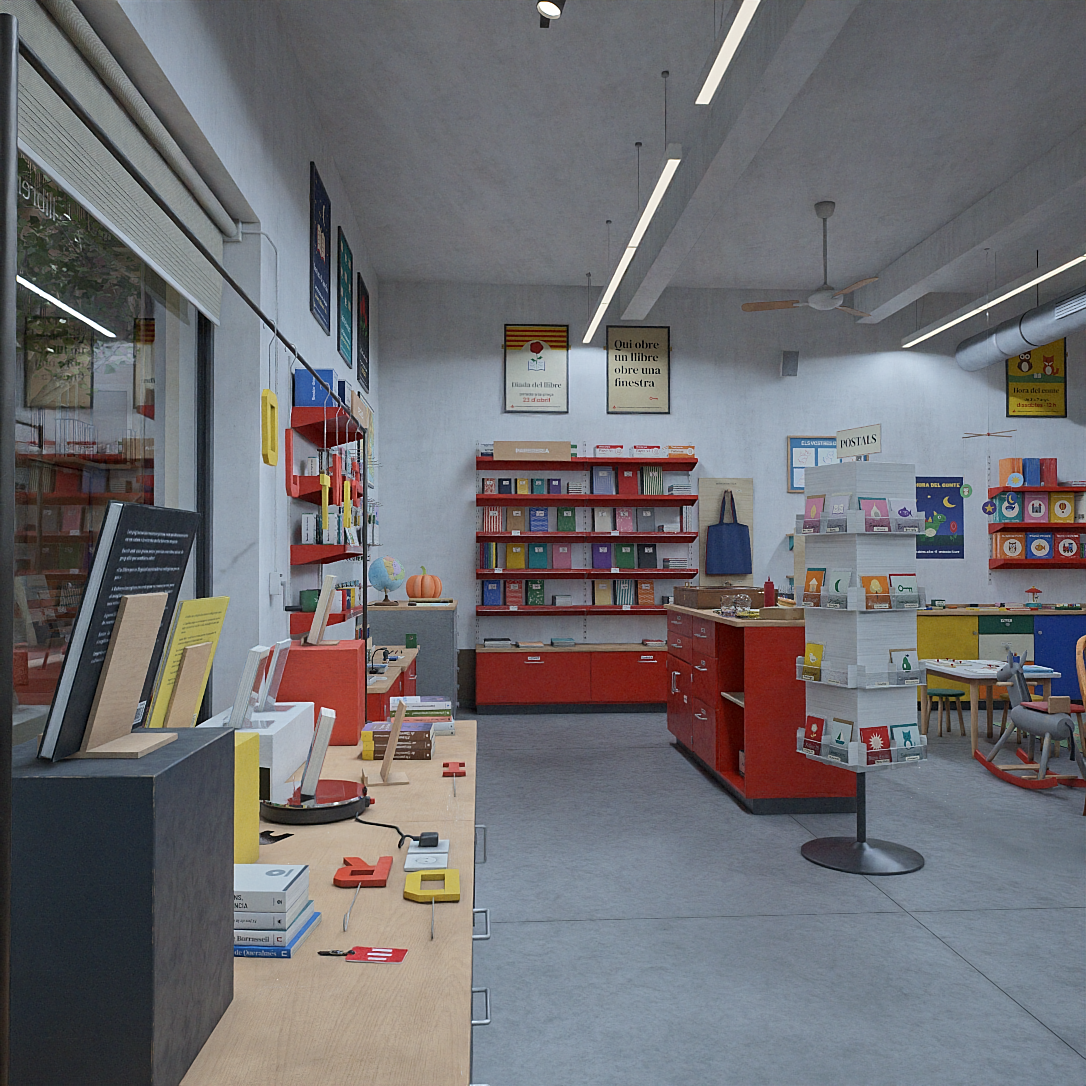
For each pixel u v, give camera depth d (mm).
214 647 1930
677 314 7987
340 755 2987
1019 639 7643
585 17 4011
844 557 3770
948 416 8125
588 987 2700
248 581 3592
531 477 7881
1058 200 5319
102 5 2206
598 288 7947
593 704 7520
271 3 3804
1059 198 5290
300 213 4419
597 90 4635
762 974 2783
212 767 1233
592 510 7873
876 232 6652
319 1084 1114
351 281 6074
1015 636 7641
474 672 7810
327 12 3973
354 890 1767
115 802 1034
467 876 1845
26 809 1031
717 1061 2301
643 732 6682
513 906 3331
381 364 7817
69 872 1031
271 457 1936
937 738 6449
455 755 2985
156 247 2848
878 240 6819
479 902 3370
